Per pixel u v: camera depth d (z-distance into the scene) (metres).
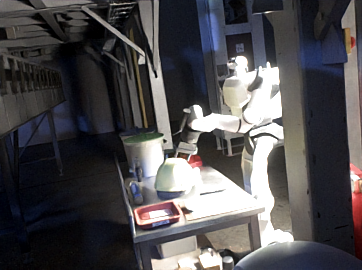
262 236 2.170
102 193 4.744
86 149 8.111
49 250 3.289
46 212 4.322
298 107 1.090
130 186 1.926
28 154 8.554
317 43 1.039
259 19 5.508
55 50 8.951
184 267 2.027
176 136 8.111
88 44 8.524
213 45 5.413
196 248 2.373
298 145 1.130
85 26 6.146
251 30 5.501
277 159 5.146
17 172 3.236
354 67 2.565
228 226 1.503
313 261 0.716
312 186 1.108
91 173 5.883
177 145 1.737
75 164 6.728
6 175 2.958
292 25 1.043
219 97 5.571
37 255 3.224
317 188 1.110
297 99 1.087
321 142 1.090
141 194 1.758
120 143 8.248
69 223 3.869
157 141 2.165
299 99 1.077
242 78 1.931
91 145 8.540
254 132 2.045
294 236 1.267
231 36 5.450
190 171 1.816
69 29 6.096
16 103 3.562
